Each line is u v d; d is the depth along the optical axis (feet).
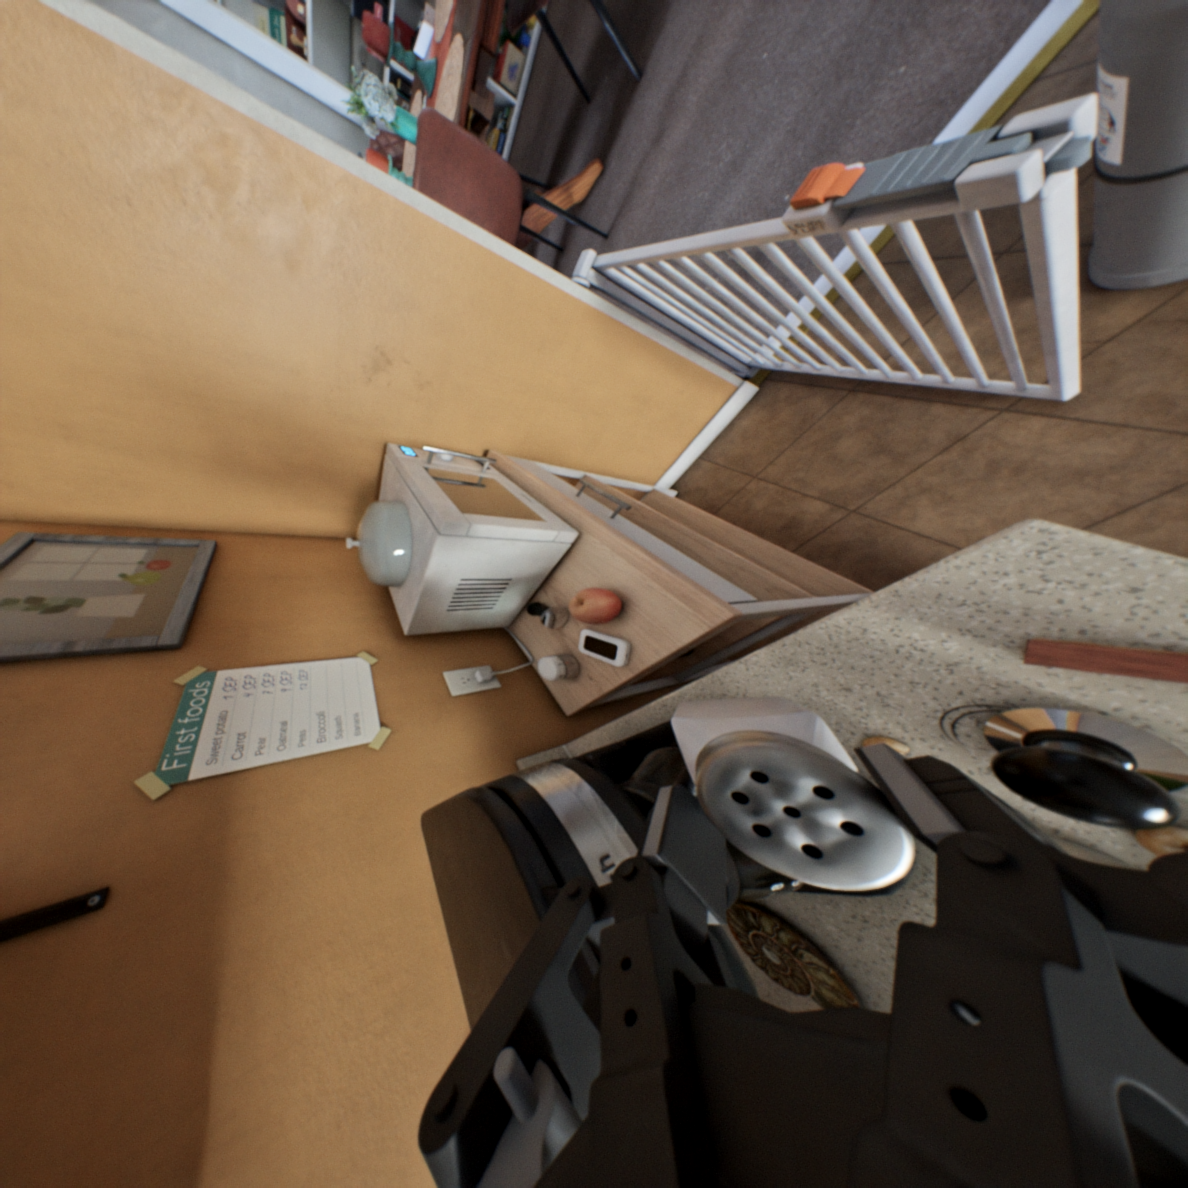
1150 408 1.829
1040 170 0.856
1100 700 0.600
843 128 2.783
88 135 1.299
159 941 1.020
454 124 3.649
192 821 1.268
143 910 1.061
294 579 2.601
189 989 0.965
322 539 3.202
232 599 2.254
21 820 1.150
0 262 1.467
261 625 2.138
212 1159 0.785
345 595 2.609
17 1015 0.864
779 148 3.152
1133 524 1.882
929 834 0.190
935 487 2.469
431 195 3.925
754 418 3.437
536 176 6.271
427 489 1.812
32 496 2.226
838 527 2.933
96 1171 0.742
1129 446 1.881
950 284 2.367
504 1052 0.201
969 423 2.329
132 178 1.401
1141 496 1.860
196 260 1.630
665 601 1.514
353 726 1.736
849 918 0.906
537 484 2.311
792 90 3.050
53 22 1.125
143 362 1.865
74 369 1.805
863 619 0.853
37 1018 0.868
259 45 5.409
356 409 2.403
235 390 2.096
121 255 1.550
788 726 0.338
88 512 2.414
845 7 2.738
